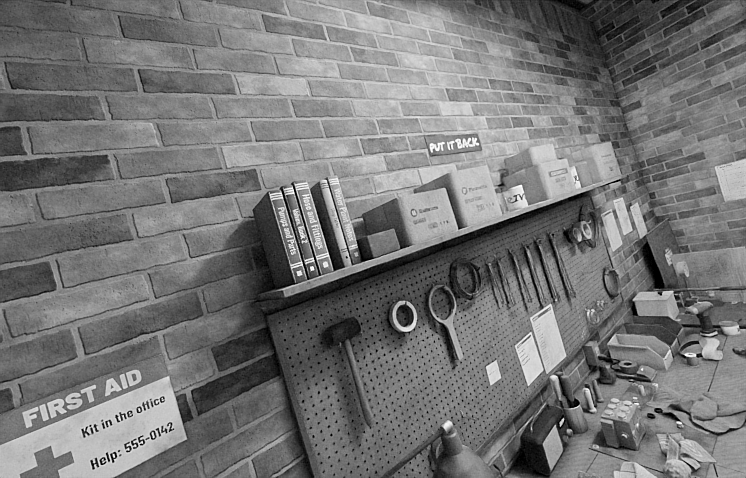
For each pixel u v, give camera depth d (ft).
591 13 9.543
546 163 4.733
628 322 6.450
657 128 8.965
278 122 3.297
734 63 7.581
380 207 3.224
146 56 2.727
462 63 5.335
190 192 2.727
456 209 3.548
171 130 2.732
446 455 2.523
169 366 2.428
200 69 2.959
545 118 6.641
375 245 2.746
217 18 3.138
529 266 5.171
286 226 2.486
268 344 2.850
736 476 3.230
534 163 4.803
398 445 3.281
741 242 8.169
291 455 2.786
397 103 4.309
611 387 5.197
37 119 2.263
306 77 3.585
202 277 2.660
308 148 3.435
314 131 3.515
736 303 6.557
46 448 1.994
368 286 3.432
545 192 4.671
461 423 3.793
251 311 2.823
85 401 2.131
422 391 3.569
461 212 3.514
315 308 3.062
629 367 5.247
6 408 1.940
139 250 2.457
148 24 2.781
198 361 2.537
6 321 2.006
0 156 2.125
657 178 9.215
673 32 8.273
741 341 5.316
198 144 2.831
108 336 2.265
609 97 9.112
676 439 3.717
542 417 4.264
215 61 3.050
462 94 5.171
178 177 2.697
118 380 2.243
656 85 8.774
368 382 3.225
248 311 2.809
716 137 8.100
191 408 2.456
